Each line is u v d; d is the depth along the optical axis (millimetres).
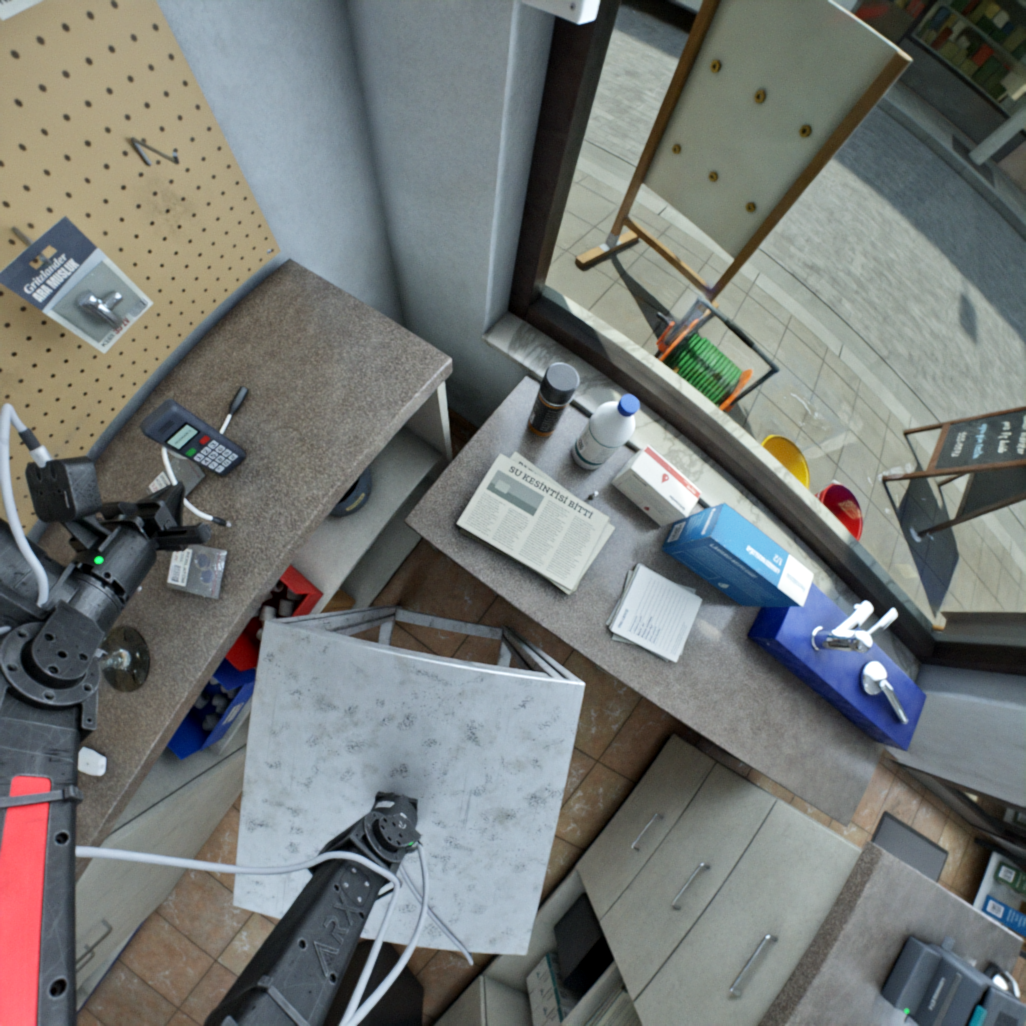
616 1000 633
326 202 532
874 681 683
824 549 804
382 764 420
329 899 205
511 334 859
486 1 256
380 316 525
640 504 815
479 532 752
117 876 450
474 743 439
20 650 137
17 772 106
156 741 374
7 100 160
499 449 820
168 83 238
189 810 635
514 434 831
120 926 607
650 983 573
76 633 171
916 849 1293
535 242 638
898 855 1278
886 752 1321
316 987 144
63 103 188
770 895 541
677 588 787
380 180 578
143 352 415
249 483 457
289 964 145
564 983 802
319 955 162
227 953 933
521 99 367
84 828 329
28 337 275
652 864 845
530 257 679
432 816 413
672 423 847
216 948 931
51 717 137
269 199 444
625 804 1140
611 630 755
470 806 421
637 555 809
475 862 405
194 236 376
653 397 818
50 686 143
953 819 1351
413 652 493
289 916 191
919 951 366
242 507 450
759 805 722
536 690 461
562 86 362
